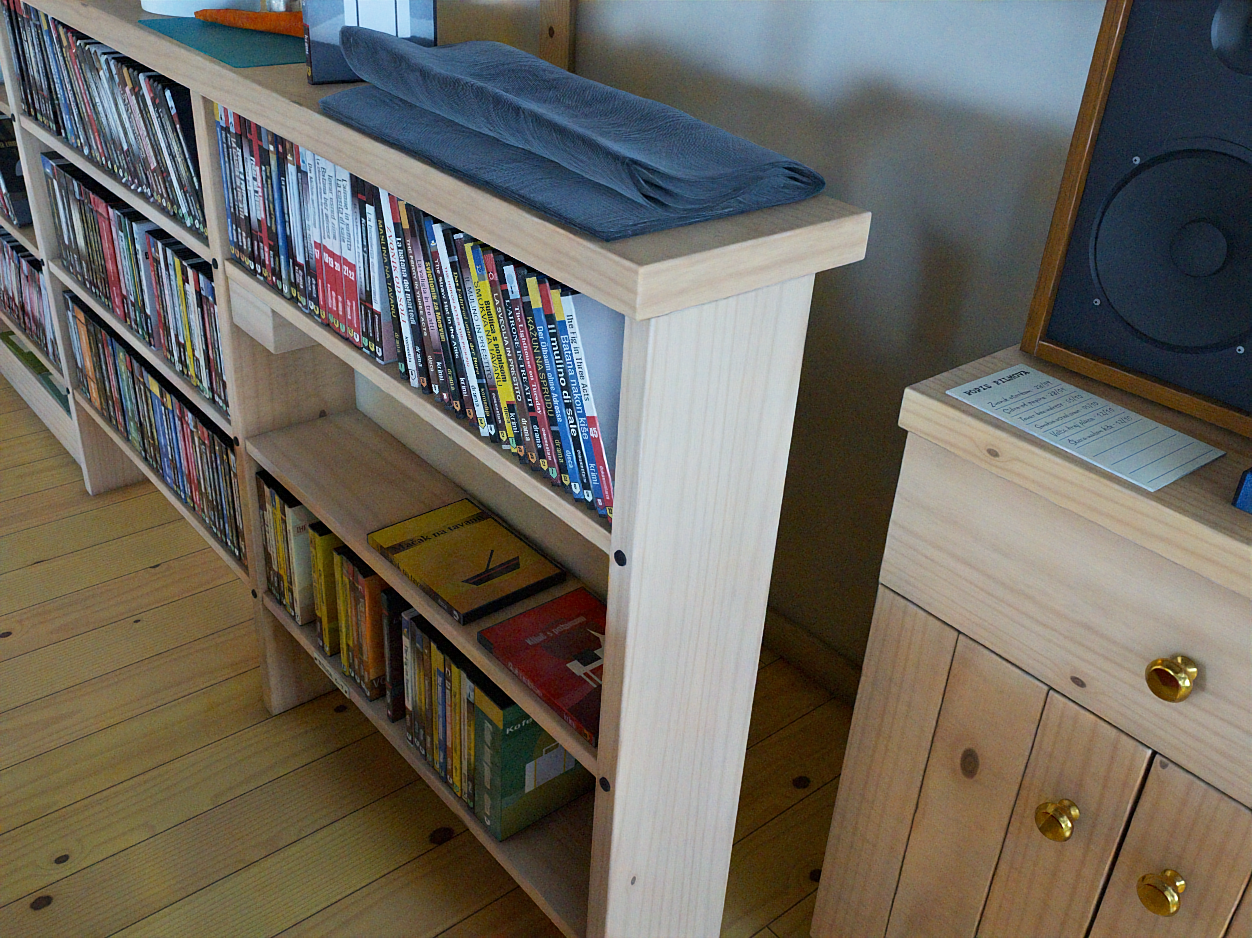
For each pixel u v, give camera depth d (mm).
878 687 1150
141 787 1620
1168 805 937
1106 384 1032
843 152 1576
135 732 1710
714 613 1023
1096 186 990
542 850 1278
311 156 1169
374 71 1040
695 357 865
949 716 1089
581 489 968
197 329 1562
